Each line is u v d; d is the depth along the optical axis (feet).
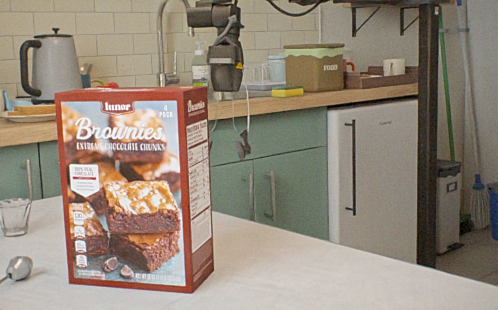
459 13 12.198
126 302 2.961
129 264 3.096
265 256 3.534
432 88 5.406
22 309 2.922
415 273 3.200
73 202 3.130
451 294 2.923
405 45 11.482
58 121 3.084
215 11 4.128
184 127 2.907
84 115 3.039
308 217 7.542
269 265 3.388
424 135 5.474
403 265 3.318
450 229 11.056
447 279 3.106
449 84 12.498
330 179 7.684
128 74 7.912
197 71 8.254
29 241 3.966
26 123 5.342
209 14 4.152
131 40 7.894
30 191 5.190
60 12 7.277
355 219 7.892
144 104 2.944
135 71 7.971
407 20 11.449
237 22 4.128
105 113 3.007
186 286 3.028
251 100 6.785
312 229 7.606
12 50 6.971
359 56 10.707
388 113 8.111
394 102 8.276
